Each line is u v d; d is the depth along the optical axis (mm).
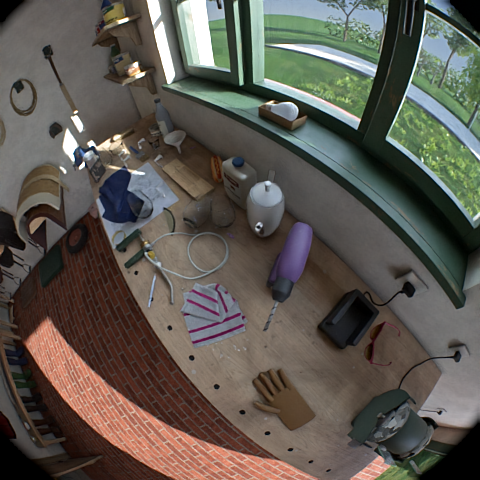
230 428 886
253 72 535
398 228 320
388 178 377
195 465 654
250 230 694
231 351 500
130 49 785
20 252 1356
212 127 762
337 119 436
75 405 834
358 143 431
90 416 806
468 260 236
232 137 698
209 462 683
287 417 361
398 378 359
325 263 612
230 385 445
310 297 562
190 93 662
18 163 927
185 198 788
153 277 629
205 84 706
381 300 521
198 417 941
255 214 519
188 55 654
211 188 780
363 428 215
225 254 656
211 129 780
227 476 580
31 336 1149
